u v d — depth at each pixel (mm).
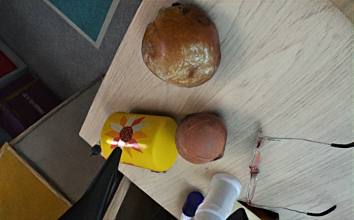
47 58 1669
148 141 362
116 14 1236
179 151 350
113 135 391
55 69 1692
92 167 1175
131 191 1213
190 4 304
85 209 76
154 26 294
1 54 1793
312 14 250
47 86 1849
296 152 352
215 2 289
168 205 577
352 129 296
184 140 336
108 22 1281
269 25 277
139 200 1209
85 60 1511
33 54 1719
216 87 353
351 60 255
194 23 276
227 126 381
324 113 303
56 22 1446
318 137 324
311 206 394
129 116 406
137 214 1166
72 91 1737
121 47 386
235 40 305
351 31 240
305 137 333
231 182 426
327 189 362
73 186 1081
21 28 1627
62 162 1112
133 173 565
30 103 1691
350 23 236
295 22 263
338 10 235
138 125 380
